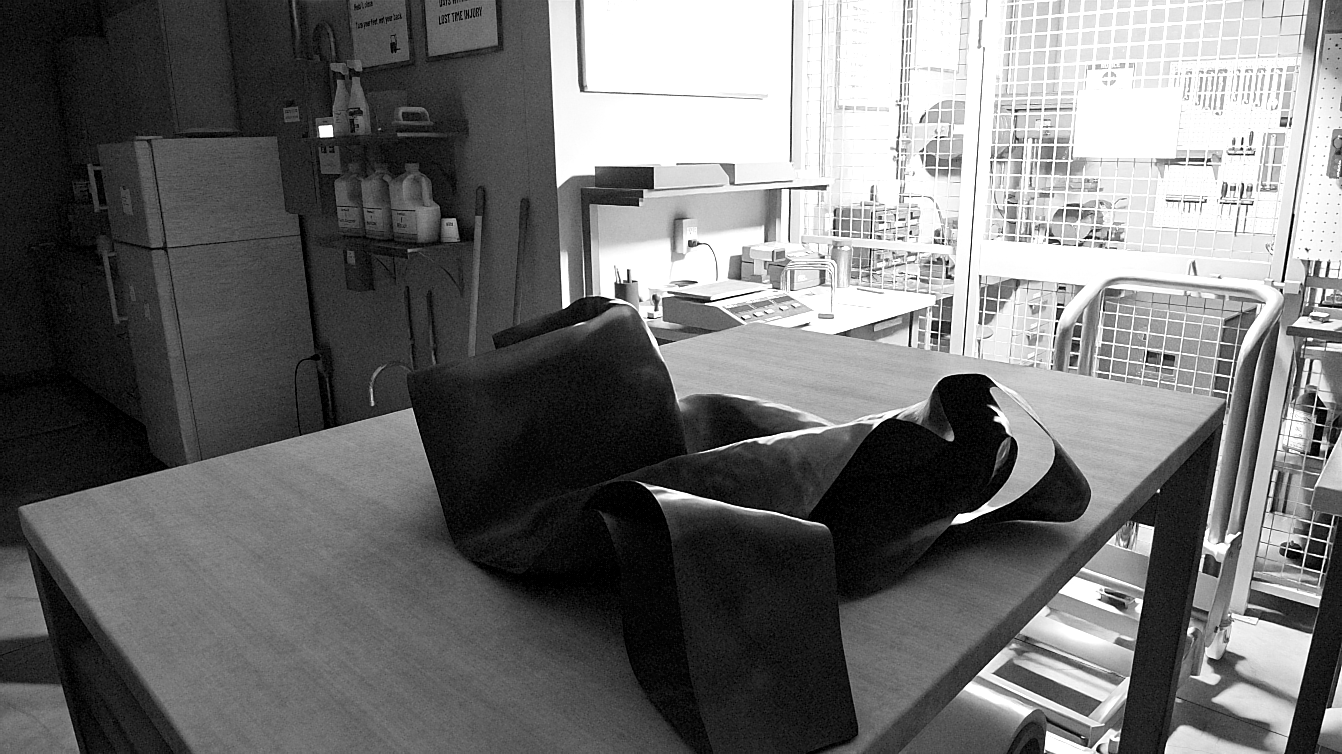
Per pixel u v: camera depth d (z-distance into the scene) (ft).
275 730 0.958
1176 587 2.205
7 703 7.563
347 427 2.016
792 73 11.162
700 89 9.886
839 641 0.946
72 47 16.574
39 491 12.485
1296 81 14.461
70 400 17.028
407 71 10.183
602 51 8.756
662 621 1.055
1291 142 7.600
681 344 2.795
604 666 1.077
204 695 1.020
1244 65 15.056
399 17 10.044
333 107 10.554
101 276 13.969
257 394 12.833
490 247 9.736
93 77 16.930
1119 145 8.608
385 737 0.948
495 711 0.992
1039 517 1.403
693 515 0.934
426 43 9.745
